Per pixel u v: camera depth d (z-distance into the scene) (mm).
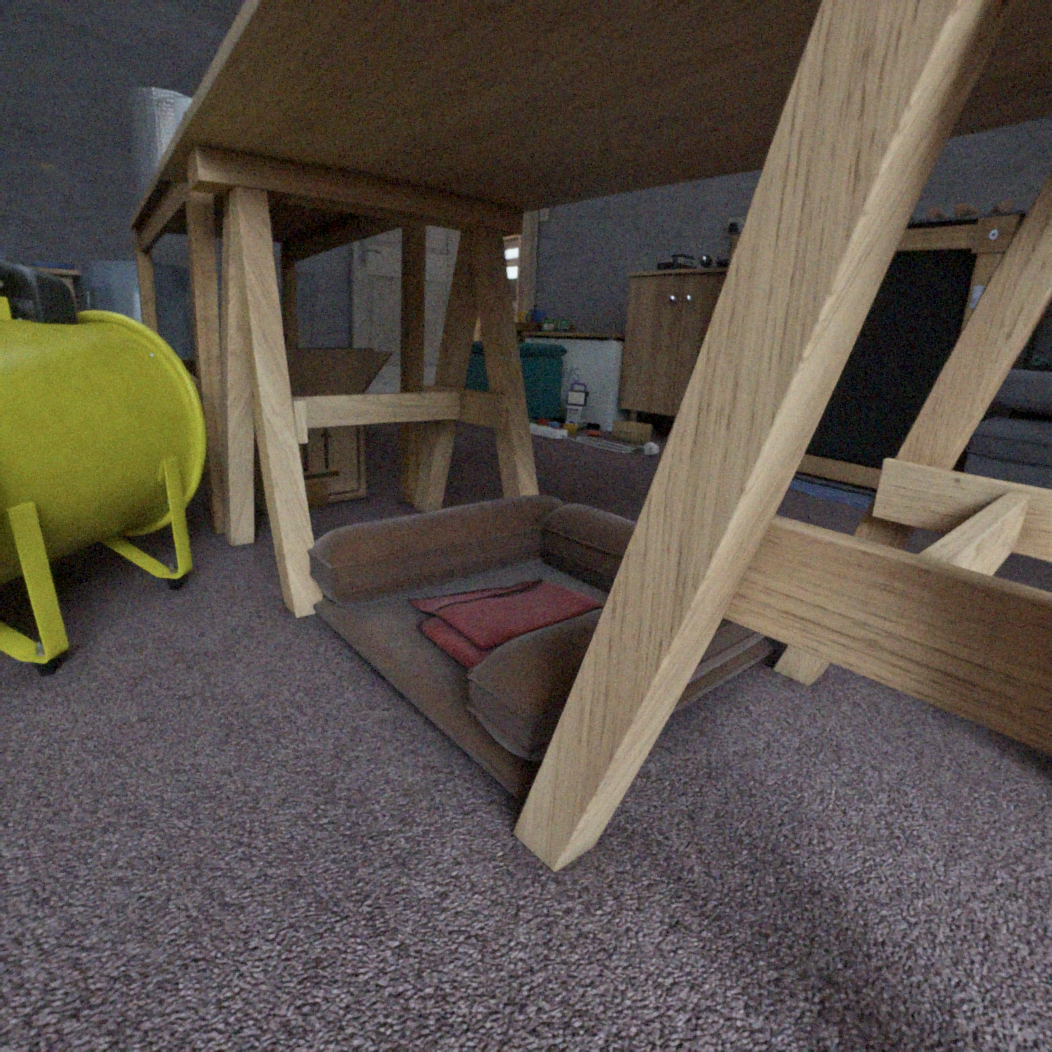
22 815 406
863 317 222
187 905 352
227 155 686
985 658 212
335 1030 287
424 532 775
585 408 2788
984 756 534
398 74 491
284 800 456
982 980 320
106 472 651
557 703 446
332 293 3796
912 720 597
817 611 268
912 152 178
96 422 628
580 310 3433
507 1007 307
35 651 589
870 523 577
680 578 275
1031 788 488
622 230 3073
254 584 874
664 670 297
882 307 1611
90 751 484
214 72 494
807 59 182
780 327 214
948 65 163
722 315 232
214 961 317
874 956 336
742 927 361
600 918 368
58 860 372
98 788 442
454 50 446
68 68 2558
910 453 532
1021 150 1715
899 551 243
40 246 2690
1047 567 1158
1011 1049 285
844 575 254
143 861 380
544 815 400
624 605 306
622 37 413
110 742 499
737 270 222
